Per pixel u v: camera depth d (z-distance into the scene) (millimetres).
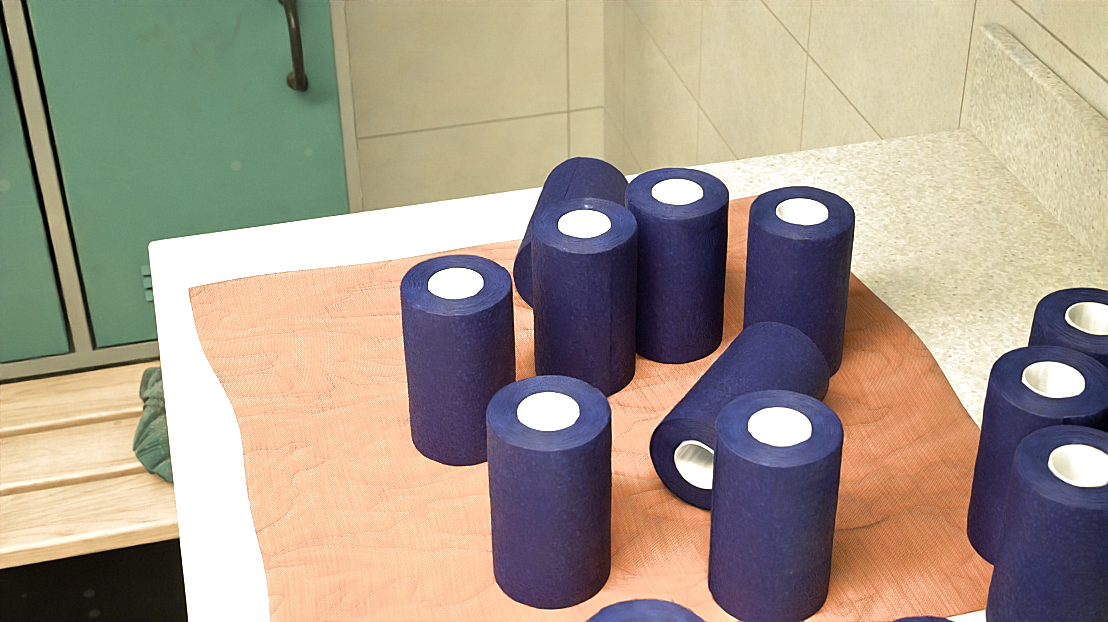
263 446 946
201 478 927
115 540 1593
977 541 861
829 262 940
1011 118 1173
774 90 1681
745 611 823
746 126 1781
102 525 1593
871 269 1089
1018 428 808
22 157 1688
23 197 1711
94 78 1661
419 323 884
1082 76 1108
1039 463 768
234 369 1007
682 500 904
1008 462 821
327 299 1067
